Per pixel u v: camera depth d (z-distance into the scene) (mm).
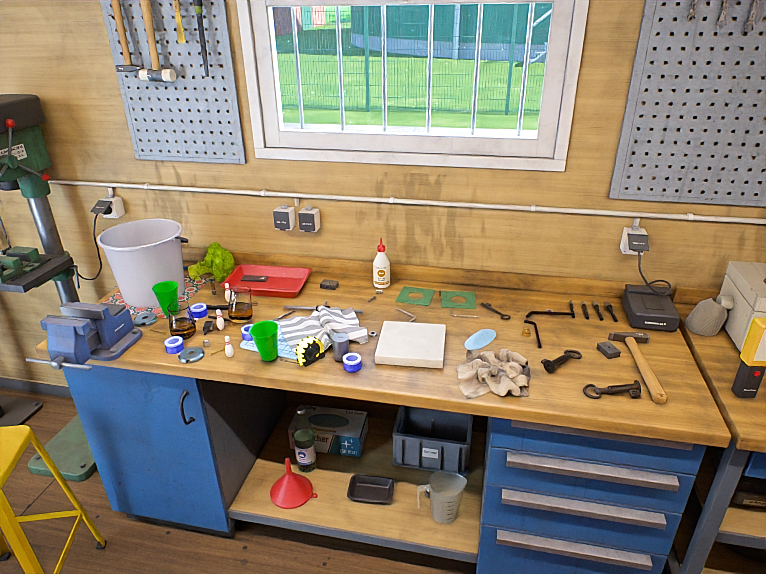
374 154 1919
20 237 2463
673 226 1825
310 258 2151
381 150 1921
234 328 1811
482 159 1846
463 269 2039
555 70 1687
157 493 2026
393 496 2060
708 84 1601
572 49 1638
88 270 2466
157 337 1769
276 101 1925
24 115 1970
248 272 2154
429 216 1995
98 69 2009
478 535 1905
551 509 1594
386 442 2312
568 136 1753
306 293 2019
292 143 1980
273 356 1636
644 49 1595
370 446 2293
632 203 1819
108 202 2188
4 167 1916
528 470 1588
